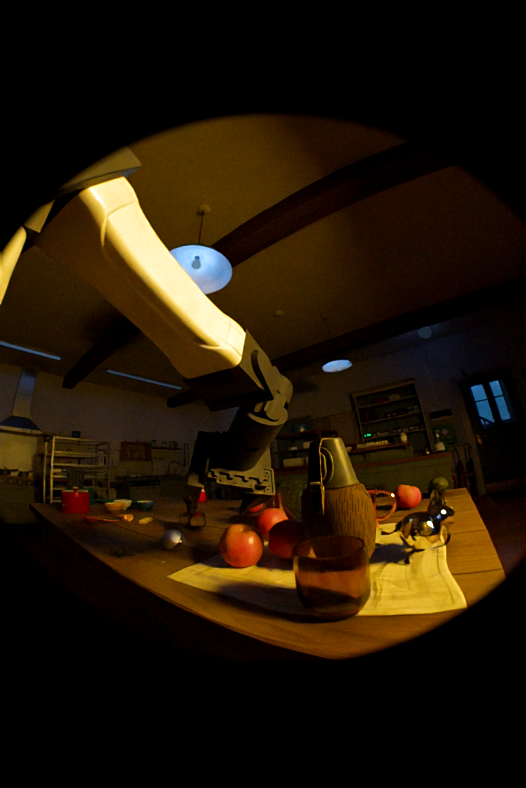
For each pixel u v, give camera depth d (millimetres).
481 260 2163
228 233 1838
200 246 1230
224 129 1005
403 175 1186
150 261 153
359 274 2440
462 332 3816
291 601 240
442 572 242
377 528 510
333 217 1751
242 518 806
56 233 111
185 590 276
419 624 153
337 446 371
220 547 373
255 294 2648
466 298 2770
